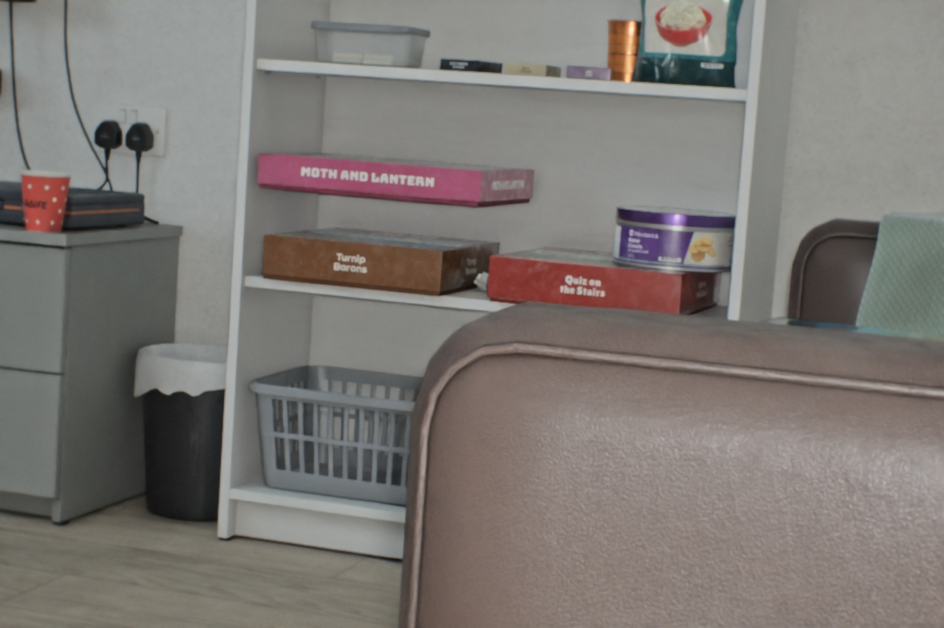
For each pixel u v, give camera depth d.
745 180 2.647
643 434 0.880
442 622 0.923
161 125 3.279
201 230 3.283
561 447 0.890
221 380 3.023
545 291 2.747
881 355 0.873
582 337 0.908
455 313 3.113
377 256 2.823
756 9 2.621
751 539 0.863
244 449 2.981
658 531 0.878
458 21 3.068
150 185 3.307
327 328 3.187
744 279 2.679
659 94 2.686
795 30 2.904
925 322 2.134
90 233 2.966
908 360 0.868
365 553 2.911
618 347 0.900
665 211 2.776
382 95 3.120
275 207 3.001
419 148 3.108
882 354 0.874
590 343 0.905
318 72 2.846
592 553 0.889
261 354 3.007
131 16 3.290
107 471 3.108
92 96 3.327
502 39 3.047
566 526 0.892
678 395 0.879
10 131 3.385
